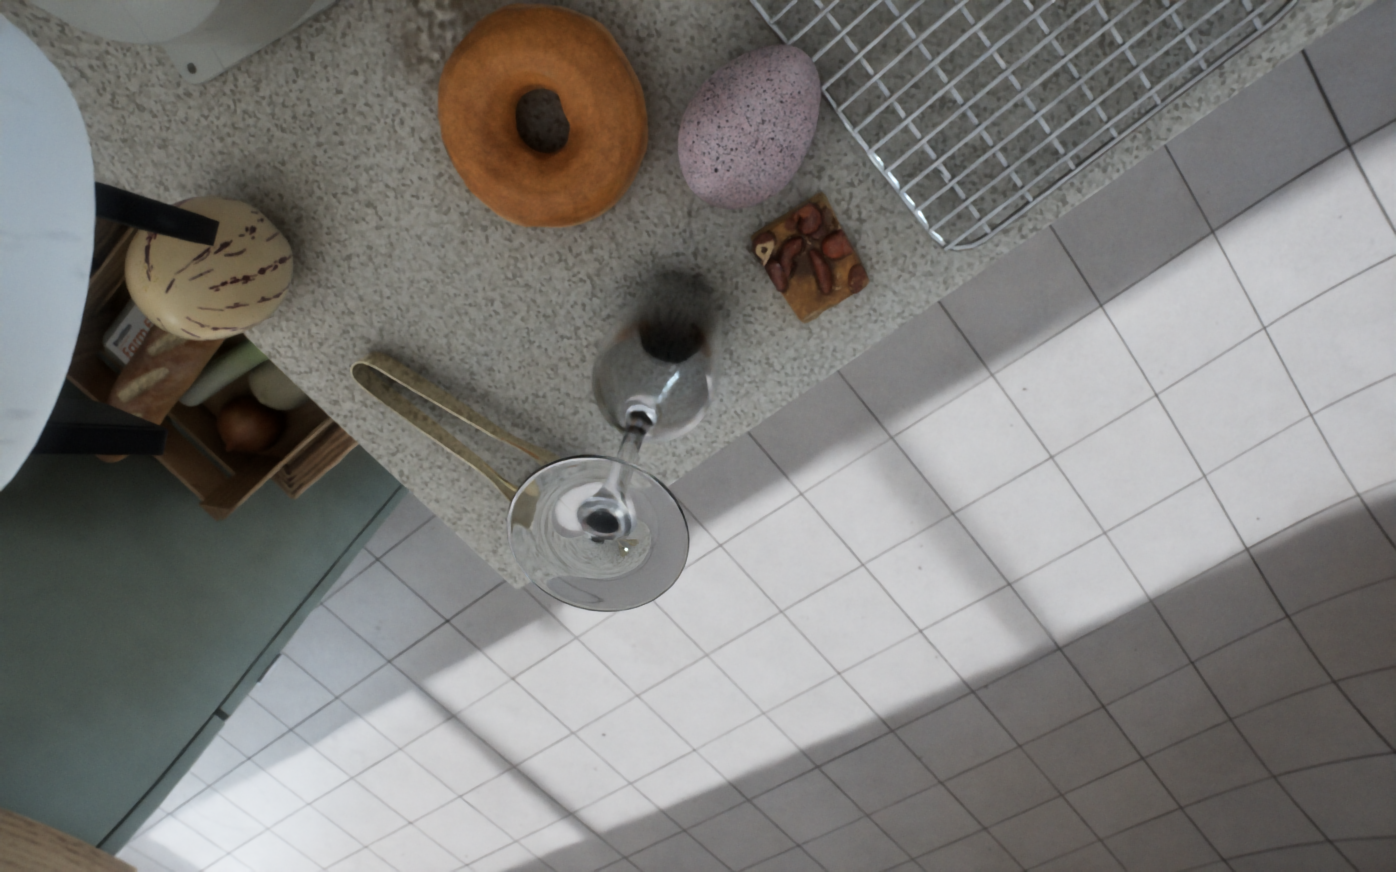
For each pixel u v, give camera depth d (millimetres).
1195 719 1620
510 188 374
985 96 370
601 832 1945
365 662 1765
